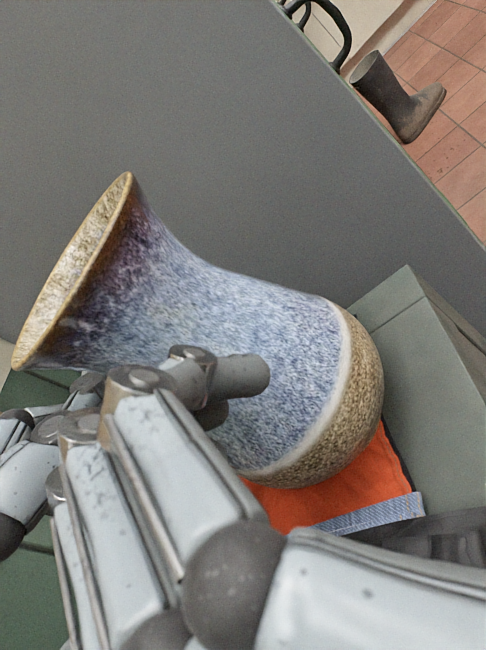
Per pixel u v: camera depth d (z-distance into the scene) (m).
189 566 0.054
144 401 0.084
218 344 0.178
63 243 0.422
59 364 0.160
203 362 0.112
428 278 0.478
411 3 2.224
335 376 0.193
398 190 0.401
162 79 0.326
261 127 0.355
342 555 0.051
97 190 0.385
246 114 0.347
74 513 0.089
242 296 0.189
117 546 0.076
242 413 0.186
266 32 0.308
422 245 0.446
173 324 0.169
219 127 0.353
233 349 0.179
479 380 0.225
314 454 0.195
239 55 0.317
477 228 1.333
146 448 0.074
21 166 0.366
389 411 0.242
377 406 0.208
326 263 0.456
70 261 0.217
